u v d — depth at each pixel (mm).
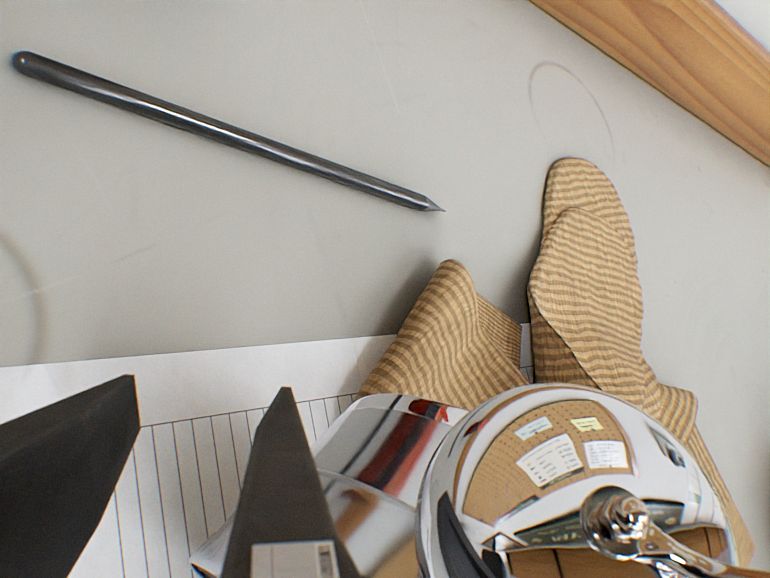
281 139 245
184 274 203
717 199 508
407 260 268
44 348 171
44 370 169
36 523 75
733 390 421
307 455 74
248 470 70
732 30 439
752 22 454
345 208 255
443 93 321
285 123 249
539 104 377
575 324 314
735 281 480
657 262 409
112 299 187
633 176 426
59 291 178
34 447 73
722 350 429
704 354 411
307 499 65
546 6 413
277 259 227
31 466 73
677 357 387
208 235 213
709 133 543
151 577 170
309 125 257
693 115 532
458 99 327
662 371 371
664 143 476
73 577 159
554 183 353
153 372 187
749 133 559
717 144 547
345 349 233
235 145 227
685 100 511
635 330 350
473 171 316
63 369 172
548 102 385
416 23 325
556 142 376
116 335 184
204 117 218
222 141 224
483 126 334
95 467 86
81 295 181
